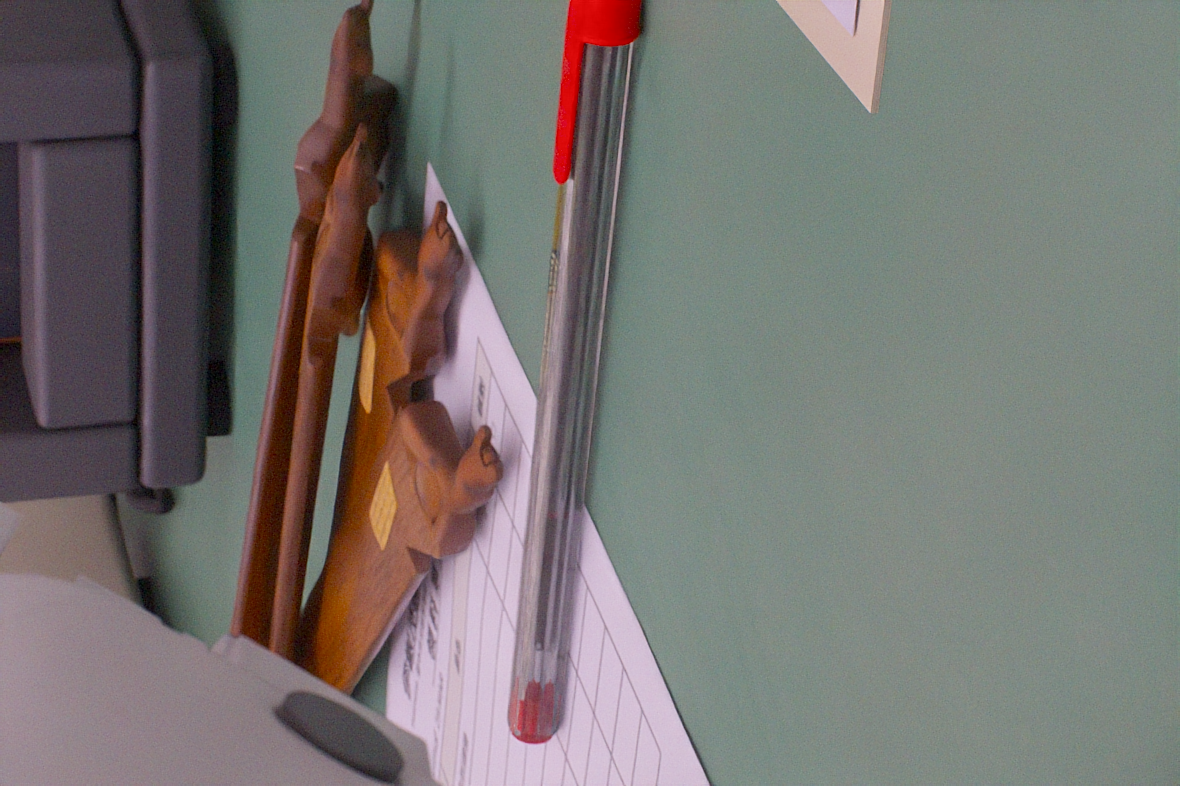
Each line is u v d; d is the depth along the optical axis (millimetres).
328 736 124
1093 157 278
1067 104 282
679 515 402
